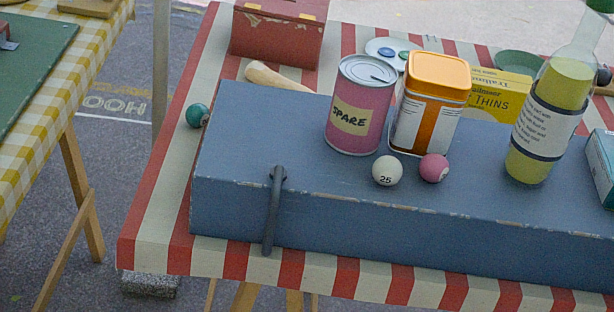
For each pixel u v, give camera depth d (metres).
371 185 0.809
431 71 0.822
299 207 0.794
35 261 1.685
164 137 0.979
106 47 1.206
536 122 0.795
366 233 0.815
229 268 0.832
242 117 0.879
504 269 0.842
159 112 1.400
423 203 0.797
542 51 3.107
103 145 2.083
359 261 0.842
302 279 0.835
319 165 0.824
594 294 0.861
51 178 1.931
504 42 3.119
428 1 3.358
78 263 1.702
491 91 1.033
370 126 0.824
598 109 1.247
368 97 0.795
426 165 0.810
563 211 0.827
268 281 0.842
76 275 1.671
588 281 0.848
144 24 2.724
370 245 0.827
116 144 2.097
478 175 0.859
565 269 0.836
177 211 0.862
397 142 0.860
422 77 0.807
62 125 1.021
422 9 3.269
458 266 0.842
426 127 0.839
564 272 0.840
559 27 3.356
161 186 0.895
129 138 2.130
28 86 1.005
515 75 1.070
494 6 3.439
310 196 0.783
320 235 0.821
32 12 1.204
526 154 0.821
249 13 1.143
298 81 1.160
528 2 3.553
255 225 0.816
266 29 1.156
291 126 0.880
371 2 3.241
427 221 0.798
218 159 0.803
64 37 1.130
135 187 1.956
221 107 0.889
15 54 1.067
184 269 0.834
